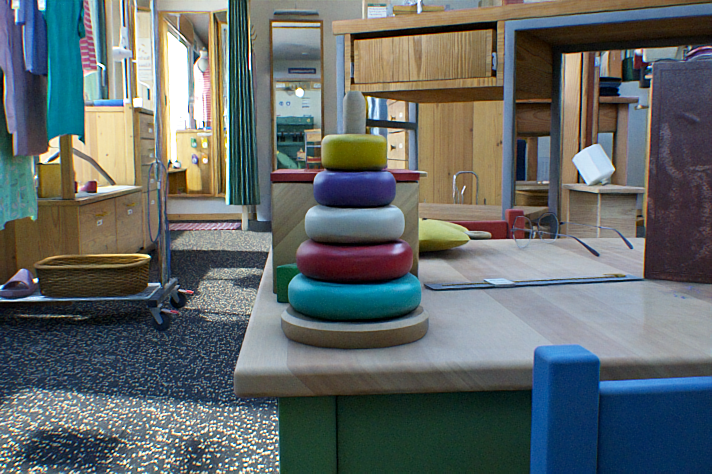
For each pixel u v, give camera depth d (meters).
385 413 0.551
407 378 0.507
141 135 4.314
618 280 0.820
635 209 2.883
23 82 2.615
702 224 0.802
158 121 2.757
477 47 1.767
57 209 3.052
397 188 0.746
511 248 1.102
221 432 1.705
